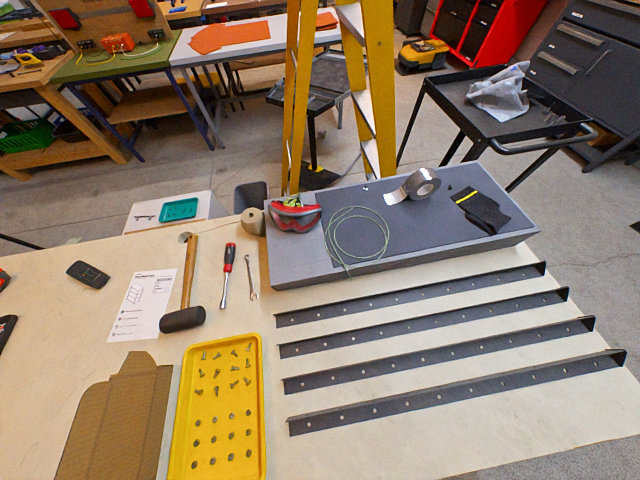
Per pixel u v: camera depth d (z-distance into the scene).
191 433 0.449
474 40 2.364
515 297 0.515
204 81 2.461
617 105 1.479
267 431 0.445
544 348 0.487
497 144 0.745
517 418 0.428
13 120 2.209
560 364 0.441
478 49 2.337
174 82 1.662
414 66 2.689
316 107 1.190
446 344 0.504
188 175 2.048
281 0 1.849
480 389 0.454
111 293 0.633
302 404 0.464
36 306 0.628
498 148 0.740
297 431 0.440
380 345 0.513
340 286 0.595
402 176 0.674
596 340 0.488
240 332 0.550
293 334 0.539
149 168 2.146
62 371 0.532
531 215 1.551
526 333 0.501
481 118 0.887
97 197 1.975
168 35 1.743
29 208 1.961
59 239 1.743
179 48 1.631
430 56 2.630
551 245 1.419
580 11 1.572
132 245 0.719
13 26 1.875
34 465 0.442
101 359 0.540
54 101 1.655
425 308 0.549
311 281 0.562
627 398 0.432
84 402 0.323
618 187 1.626
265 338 0.539
